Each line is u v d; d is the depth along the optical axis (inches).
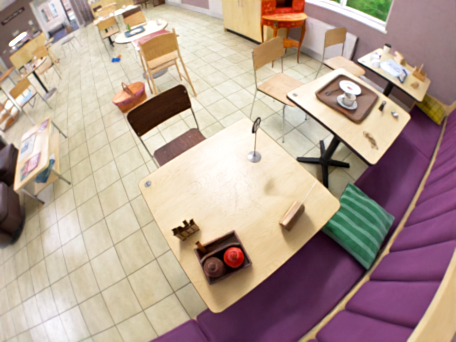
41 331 34.30
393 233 37.40
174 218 31.29
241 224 30.28
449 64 47.78
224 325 29.84
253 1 100.33
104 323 41.01
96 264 51.76
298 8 86.63
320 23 91.22
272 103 88.58
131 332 40.40
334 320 26.27
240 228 29.93
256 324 29.49
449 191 26.61
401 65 58.88
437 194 31.13
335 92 47.38
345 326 22.70
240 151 38.19
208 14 177.75
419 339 9.25
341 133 39.55
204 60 115.76
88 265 51.35
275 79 70.39
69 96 111.08
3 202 47.30
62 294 44.40
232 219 30.82
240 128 41.54
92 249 54.58
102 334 38.80
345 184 63.78
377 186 43.74
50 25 298.16
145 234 57.89
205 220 30.93
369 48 79.49
